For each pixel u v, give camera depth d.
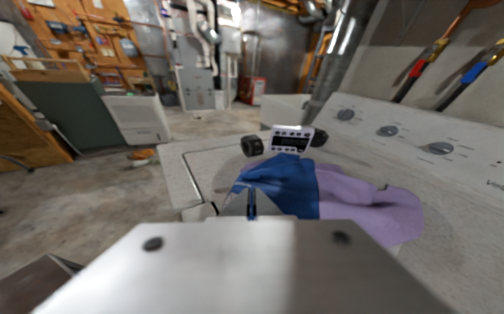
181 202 0.266
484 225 0.286
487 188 0.340
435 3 0.451
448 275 0.207
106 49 2.617
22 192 1.147
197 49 2.574
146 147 1.818
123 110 1.480
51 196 1.141
